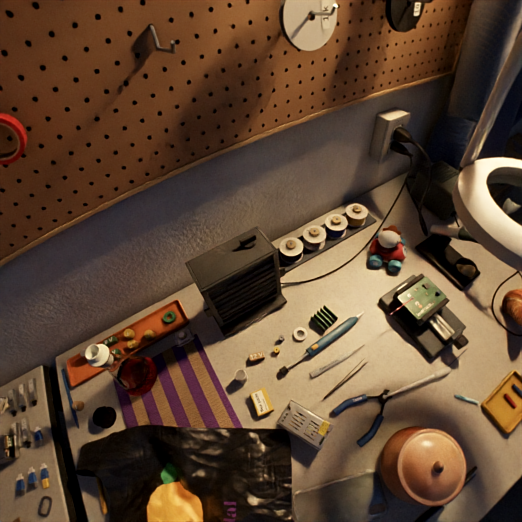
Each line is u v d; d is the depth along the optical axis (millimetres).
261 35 324
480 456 379
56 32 223
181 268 610
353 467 411
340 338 542
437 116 675
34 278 432
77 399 533
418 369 484
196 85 336
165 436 438
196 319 608
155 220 485
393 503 368
